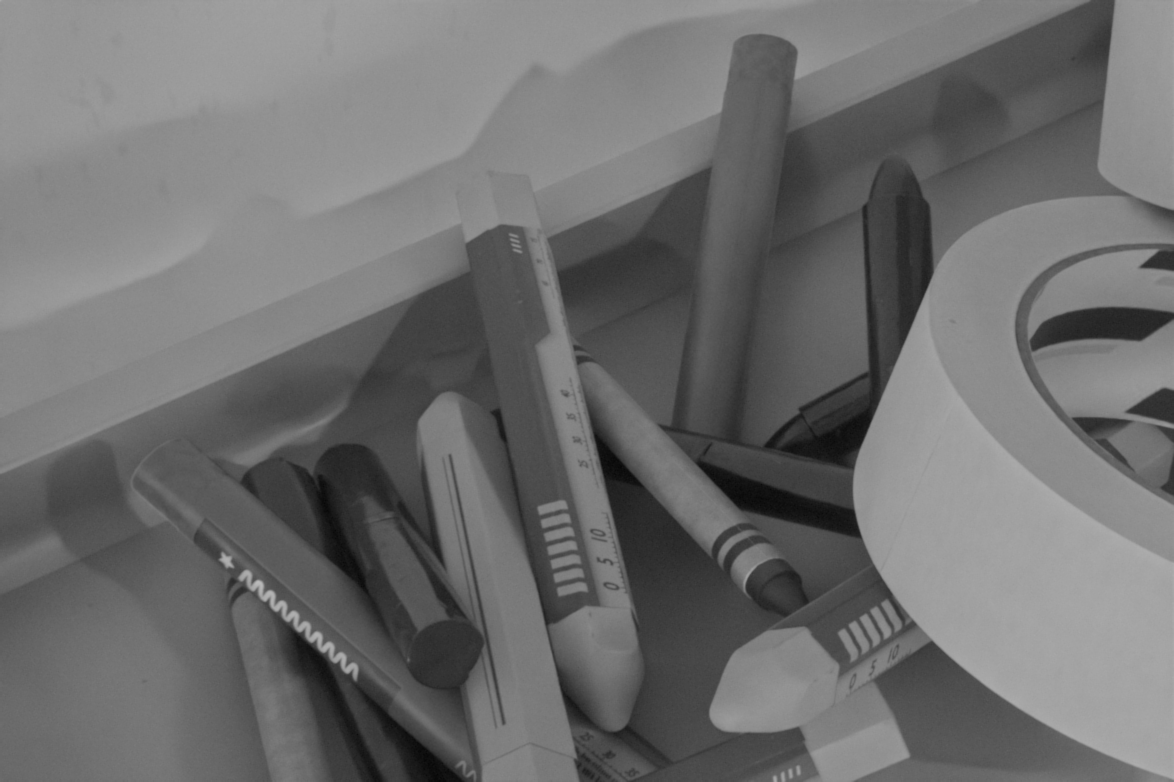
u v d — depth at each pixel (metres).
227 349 0.517
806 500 0.492
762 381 0.540
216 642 0.501
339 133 0.582
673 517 0.518
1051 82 0.589
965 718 0.487
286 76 0.567
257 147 0.577
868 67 0.566
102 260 0.581
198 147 0.572
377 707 0.475
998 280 0.463
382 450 0.530
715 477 0.500
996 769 0.480
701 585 0.507
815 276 0.559
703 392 0.519
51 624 0.504
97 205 0.571
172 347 0.518
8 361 0.591
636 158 0.550
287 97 0.571
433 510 0.492
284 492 0.504
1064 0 0.579
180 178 0.576
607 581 0.475
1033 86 0.587
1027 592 0.430
